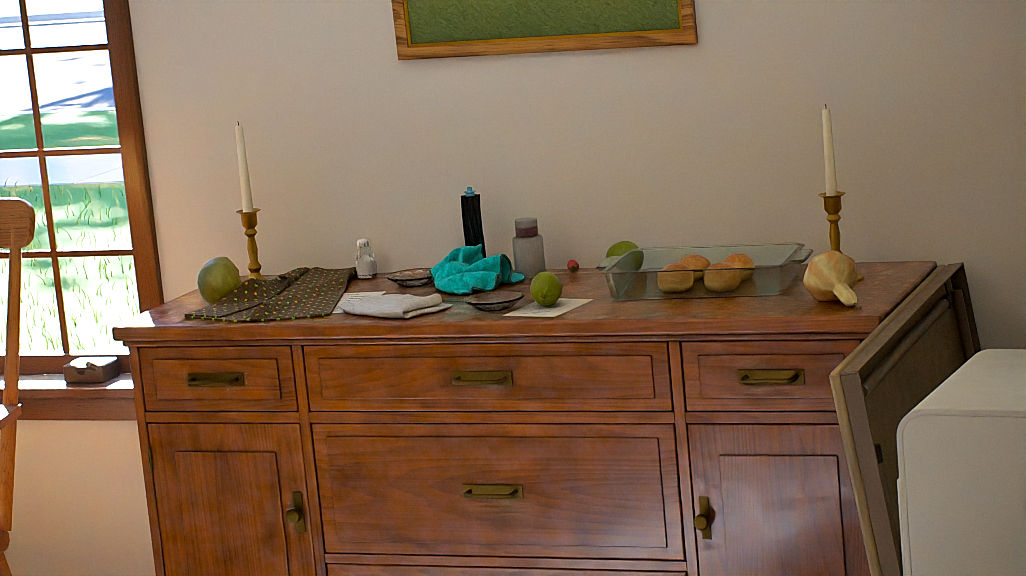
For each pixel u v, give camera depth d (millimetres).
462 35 5118
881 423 4249
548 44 5052
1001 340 4873
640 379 4621
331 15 5220
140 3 5367
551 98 5091
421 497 4824
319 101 5269
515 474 4746
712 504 4626
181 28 5345
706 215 5028
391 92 5209
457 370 4744
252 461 4934
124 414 5569
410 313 4776
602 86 5049
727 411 4586
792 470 4554
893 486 4257
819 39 4877
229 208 5392
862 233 4926
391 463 4831
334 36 5228
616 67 5030
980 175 4823
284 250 5367
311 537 4930
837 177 4920
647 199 5064
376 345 4797
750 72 4938
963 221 4852
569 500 4718
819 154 4923
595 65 5045
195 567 5028
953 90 4808
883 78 4850
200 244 5434
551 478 4722
